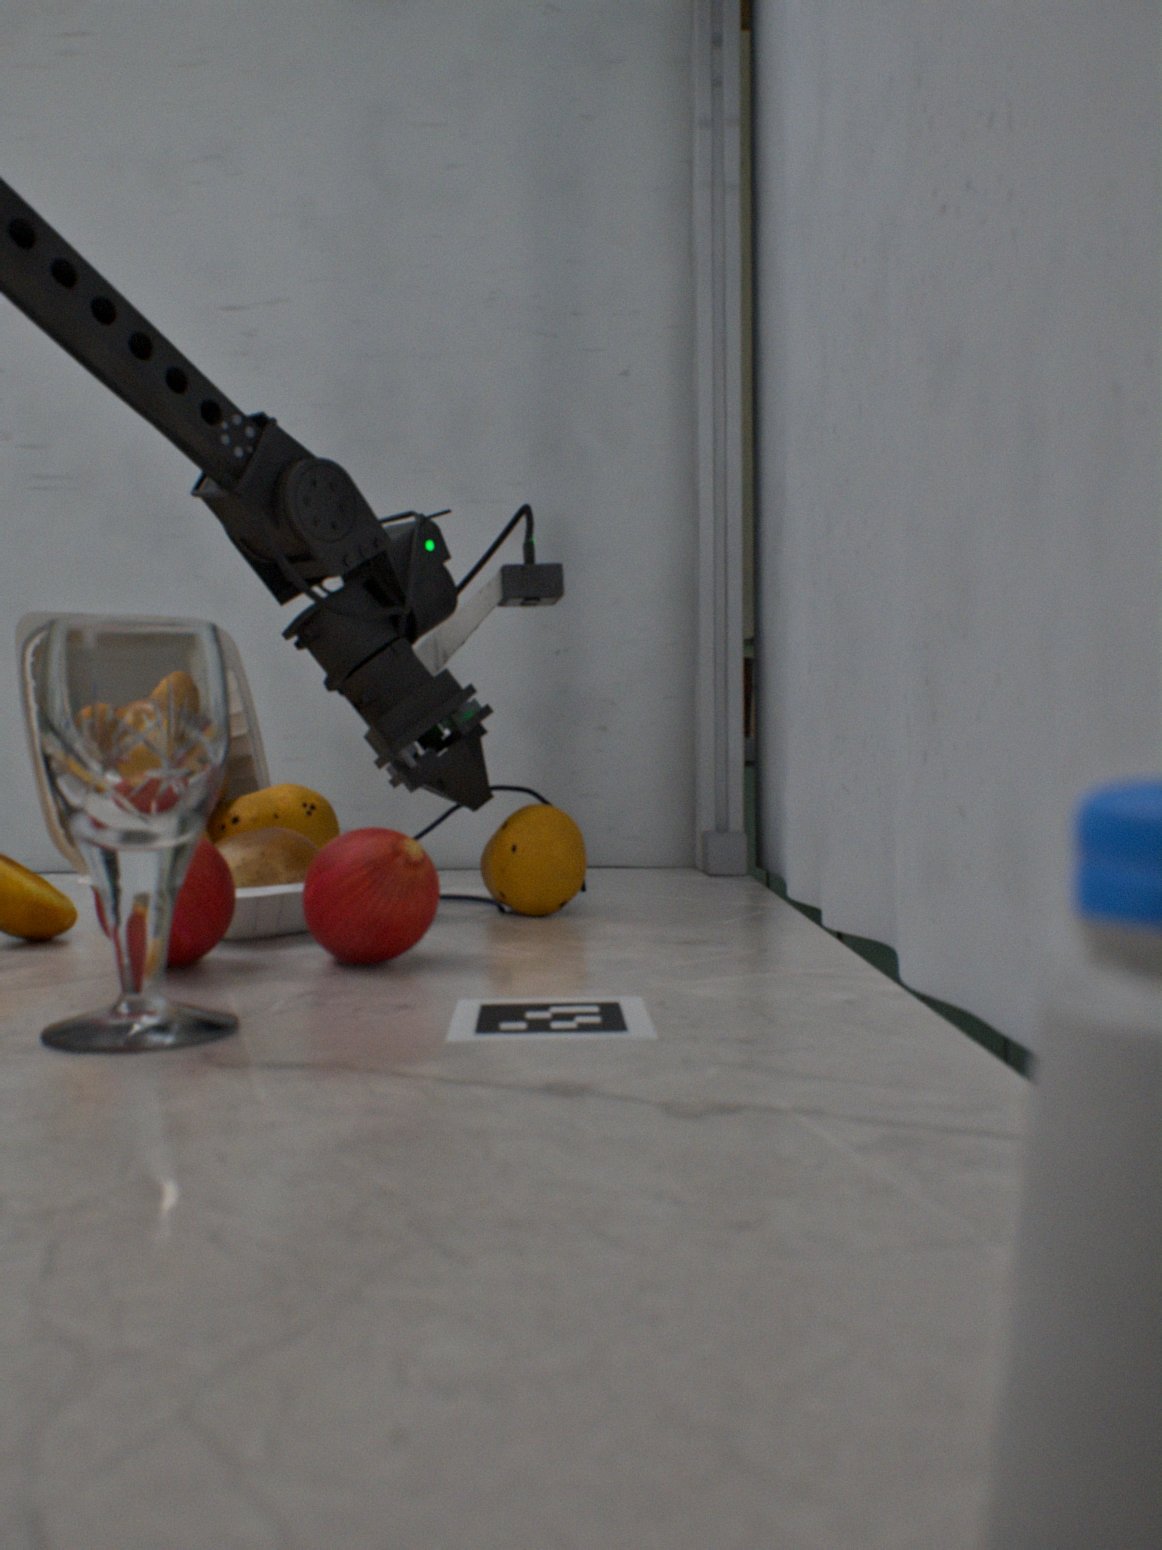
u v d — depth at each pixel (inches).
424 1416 8.77
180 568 47.74
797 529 36.94
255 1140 14.96
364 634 33.60
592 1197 12.98
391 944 26.07
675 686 47.72
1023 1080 17.31
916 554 23.53
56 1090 17.23
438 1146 14.68
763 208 45.02
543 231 47.19
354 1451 8.34
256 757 39.47
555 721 47.93
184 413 30.01
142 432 47.56
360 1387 9.17
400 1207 12.74
